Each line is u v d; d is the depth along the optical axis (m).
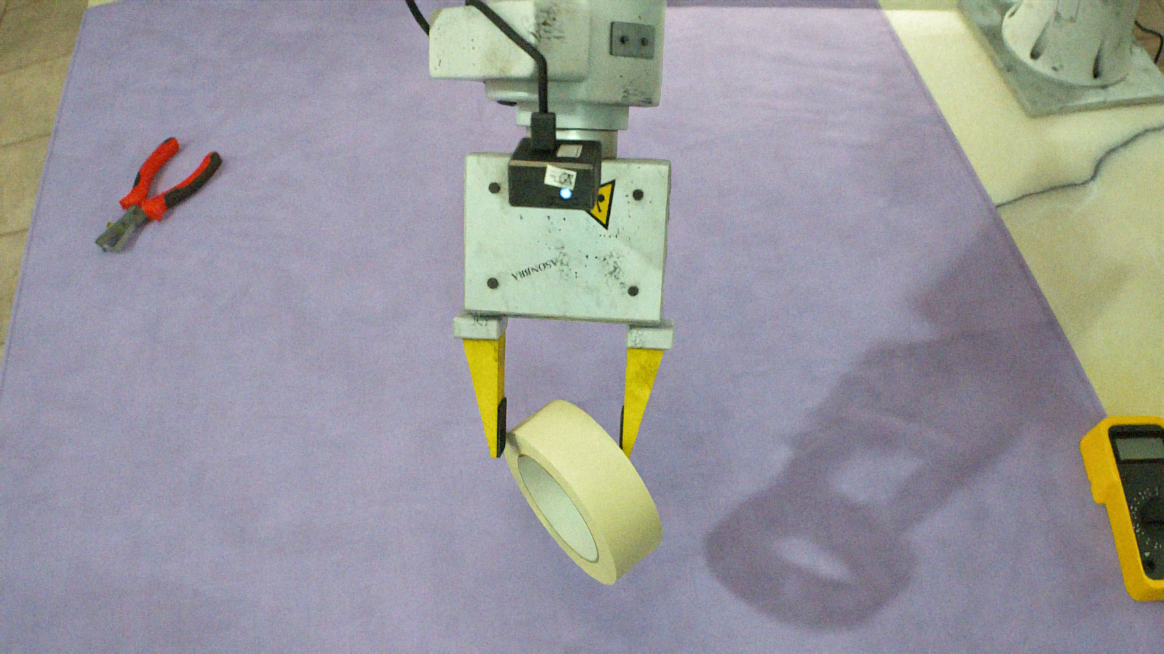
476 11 0.488
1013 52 1.083
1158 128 1.031
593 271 0.534
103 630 0.757
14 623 0.760
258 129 1.081
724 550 0.776
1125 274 0.918
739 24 1.151
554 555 0.779
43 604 0.770
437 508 0.807
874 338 0.886
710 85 1.092
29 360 0.913
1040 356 0.868
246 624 0.757
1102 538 0.766
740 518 0.791
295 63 1.144
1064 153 1.012
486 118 1.076
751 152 1.029
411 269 0.956
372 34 1.169
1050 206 0.970
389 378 0.884
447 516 0.803
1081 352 0.869
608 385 0.869
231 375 0.893
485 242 0.536
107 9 1.233
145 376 0.896
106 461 0.846
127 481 0.834
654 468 0.820
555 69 0.468
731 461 0.821
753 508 0.795
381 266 0.960
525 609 0.755
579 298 0.538
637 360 0.554
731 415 0.846
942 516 0.785
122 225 0.994
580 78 0.480
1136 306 0.896
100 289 0.959
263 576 0.780
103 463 0.845
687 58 1.120
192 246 0.986
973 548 0.768
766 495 0.802
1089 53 1.028
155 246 0.988
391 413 0.862
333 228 0.992
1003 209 0.970
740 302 0.916
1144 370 0.855
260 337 0.916
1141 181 0.986
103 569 0.787
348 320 0.923
